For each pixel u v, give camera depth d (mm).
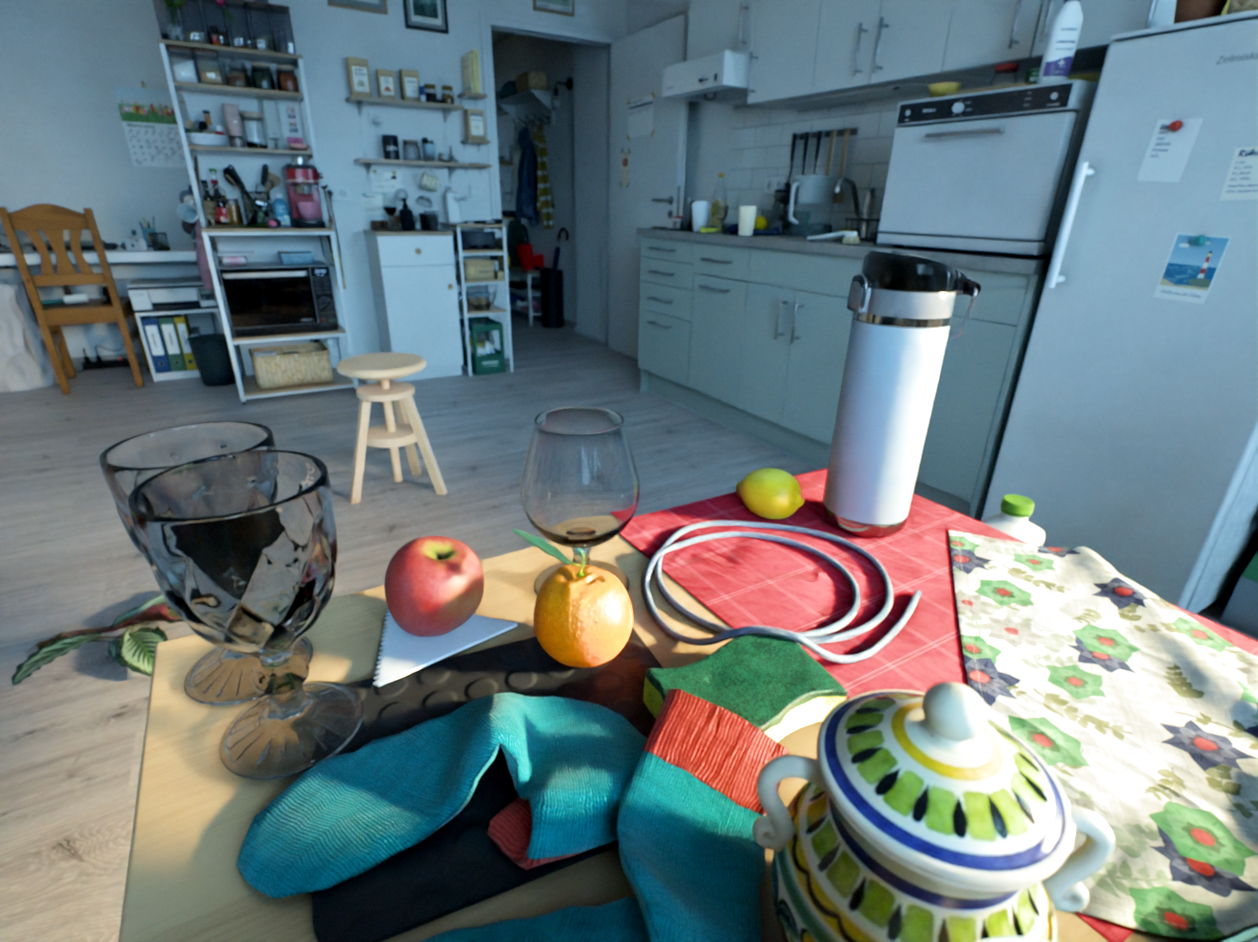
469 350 4001
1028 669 440
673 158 3785
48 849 1101
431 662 432
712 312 3063
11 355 3526
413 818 315
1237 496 1550
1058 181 1738
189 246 4005
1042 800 208
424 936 276
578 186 4953
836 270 2391
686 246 3138
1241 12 1349
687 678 386
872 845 206
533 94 5193
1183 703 409
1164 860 313
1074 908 233
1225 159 1409
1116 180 1585
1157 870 308
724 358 3051
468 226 3735
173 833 319
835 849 231
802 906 231
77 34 3602
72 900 1022
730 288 2919
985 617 496
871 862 216
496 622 479
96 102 3736
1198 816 336
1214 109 1409
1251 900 287
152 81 3826
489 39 3785
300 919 282
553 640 409
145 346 3741
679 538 606
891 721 228
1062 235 1656
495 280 3930
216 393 3622
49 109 3650
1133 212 1568
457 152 3923
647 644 462
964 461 2096
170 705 399
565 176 5269
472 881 295
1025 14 1919
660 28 3662
